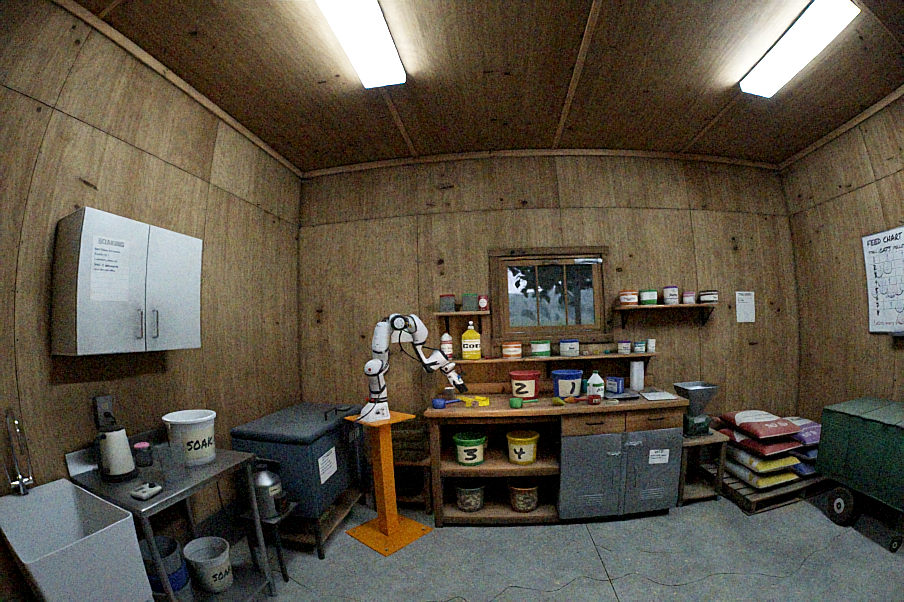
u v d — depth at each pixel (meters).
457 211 3.026
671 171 2.847
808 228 2.451
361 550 2.080
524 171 2.977
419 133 2.653
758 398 2.729
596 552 1.946
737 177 2.777
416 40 1.620
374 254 3.090
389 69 1.752
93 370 1.161
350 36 1.453
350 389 3.091
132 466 1.102
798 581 1.130
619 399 2.380
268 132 2.374
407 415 2.373
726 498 2.287
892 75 0.751
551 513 2.349
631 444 2.252
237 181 2.248
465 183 3.024
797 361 2.686
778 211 2.726
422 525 2.413
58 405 0.939
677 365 2.823
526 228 2.968
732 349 2.770
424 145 2.858
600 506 2.273
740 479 2.313
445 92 2.125
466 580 1.784
